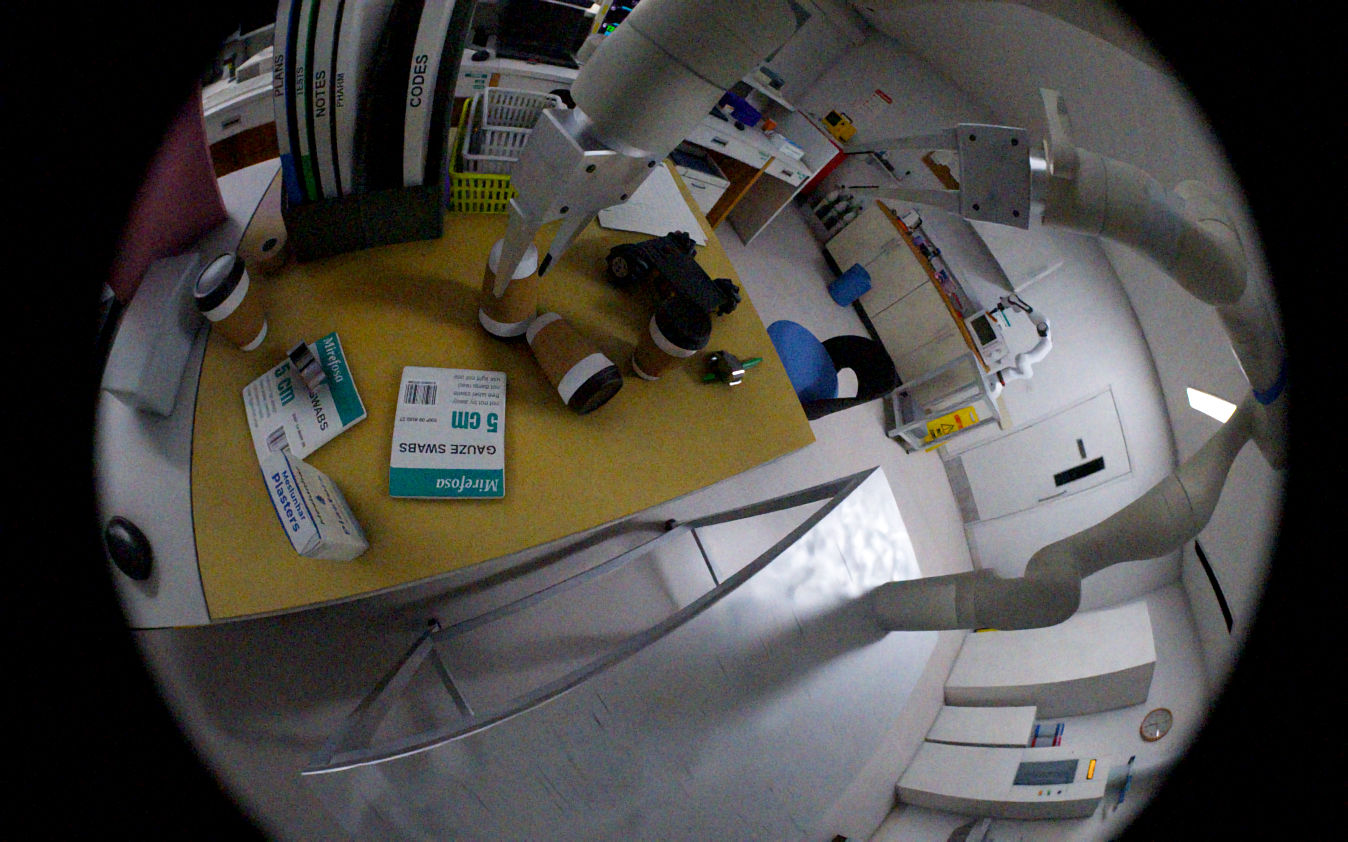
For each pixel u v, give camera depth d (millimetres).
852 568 472
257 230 169
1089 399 1798
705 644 316
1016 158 136
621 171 181
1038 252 1775
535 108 413
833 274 3306
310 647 482
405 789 110
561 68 900
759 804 249
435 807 114
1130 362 1373
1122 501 1504
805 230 3446
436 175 349
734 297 494
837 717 353
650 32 90
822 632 398
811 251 3243
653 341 350
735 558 1429
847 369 2600
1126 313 1320
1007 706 1399
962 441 2961
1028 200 149
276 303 189
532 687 840
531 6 680
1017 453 2484
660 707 265
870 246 2876
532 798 165
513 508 286
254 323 151
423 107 176
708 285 472
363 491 214
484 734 179
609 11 849
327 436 201
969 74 1409
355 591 180
